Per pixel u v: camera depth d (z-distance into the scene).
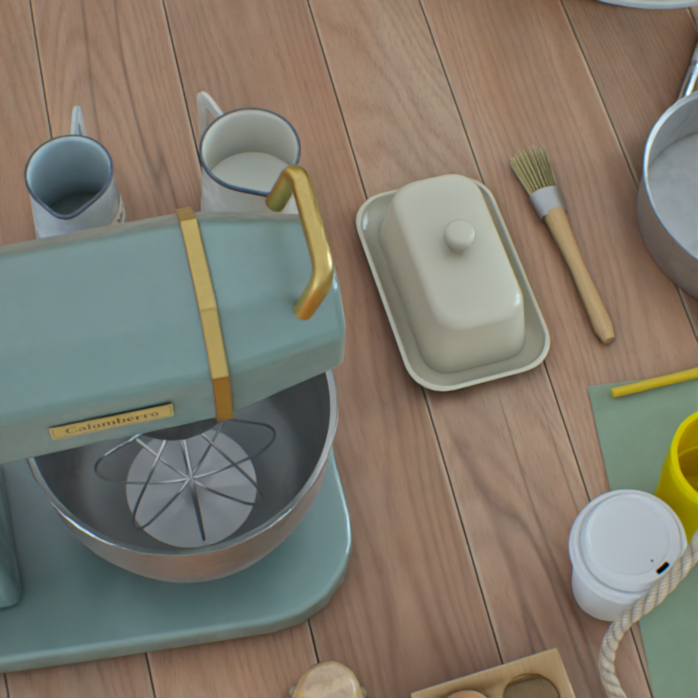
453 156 1.293
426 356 1.186
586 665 1.089
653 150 1.270
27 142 1.289
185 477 1.083
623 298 1.233
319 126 1.304
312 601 1.071
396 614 1.104
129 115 1.305
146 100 1.313
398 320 1.207
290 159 1.201
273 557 1.084
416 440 1.169
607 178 1.288
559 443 1.171
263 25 1.355
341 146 1.295
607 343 1.213
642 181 1.240
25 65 1.328
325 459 0.958
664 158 1.296
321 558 1.085
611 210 1.273
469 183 1.202
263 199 1.139
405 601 1.109
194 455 1.106
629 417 1.182
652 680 1.084
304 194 0.814
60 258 0.825
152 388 0.823
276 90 1.321
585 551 1.027
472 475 1.157
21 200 1.261
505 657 1.091
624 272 1.245
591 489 1.154
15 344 0.800
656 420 1.182
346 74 1.331
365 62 1.338
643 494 1.052
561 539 1.135
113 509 1.075
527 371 1.200
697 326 1.223
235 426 1.111
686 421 1.061
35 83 1.319
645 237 1.249
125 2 1.365
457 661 1.089
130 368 0.816
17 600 1.053
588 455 1.167
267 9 1.364
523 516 1.143
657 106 1.326
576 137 1.307
